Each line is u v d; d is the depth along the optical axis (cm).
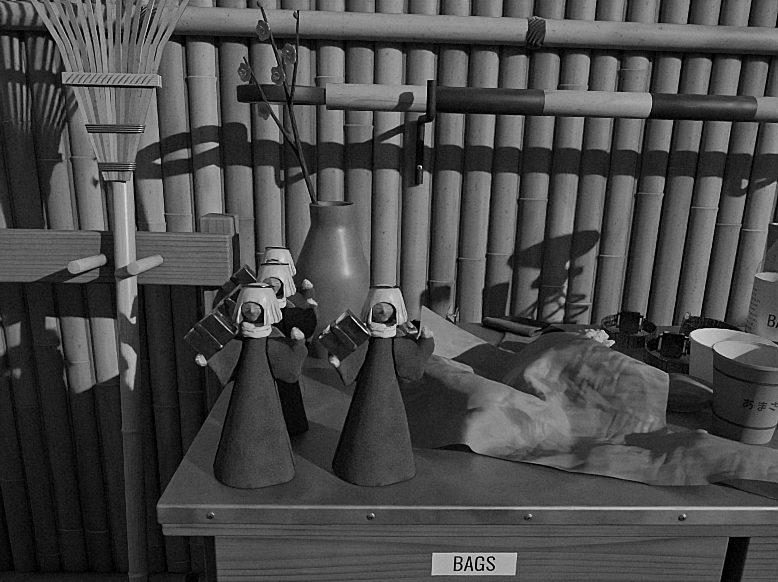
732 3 88.9
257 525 47.0
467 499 47.8
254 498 47.2
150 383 102.9
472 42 88.1
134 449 81.1
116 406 103.1
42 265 80.0
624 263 99.8
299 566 49.7
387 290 47.2
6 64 88.1
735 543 52.0
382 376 48.7
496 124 93.3
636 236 98.1
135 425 80.7
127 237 77.1
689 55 90.9
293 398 56.7
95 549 110.1
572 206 96.5
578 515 47.4
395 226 96.7
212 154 92.5
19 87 89.2
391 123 92.1
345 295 72.4
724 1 89.3
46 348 99.6
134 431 80.6
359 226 96.1
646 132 94.1
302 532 47.2
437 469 51.9
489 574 50.4
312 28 85.9
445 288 99.0
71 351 100.0
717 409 59.3
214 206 94.6
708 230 97.7
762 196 96.6
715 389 59.3
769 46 88.4
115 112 74.1
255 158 93.2
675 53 90.5
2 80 88.8
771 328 68.9
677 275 99.9
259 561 49.5
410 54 89.9
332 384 68.6
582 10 88.6
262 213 95.0
